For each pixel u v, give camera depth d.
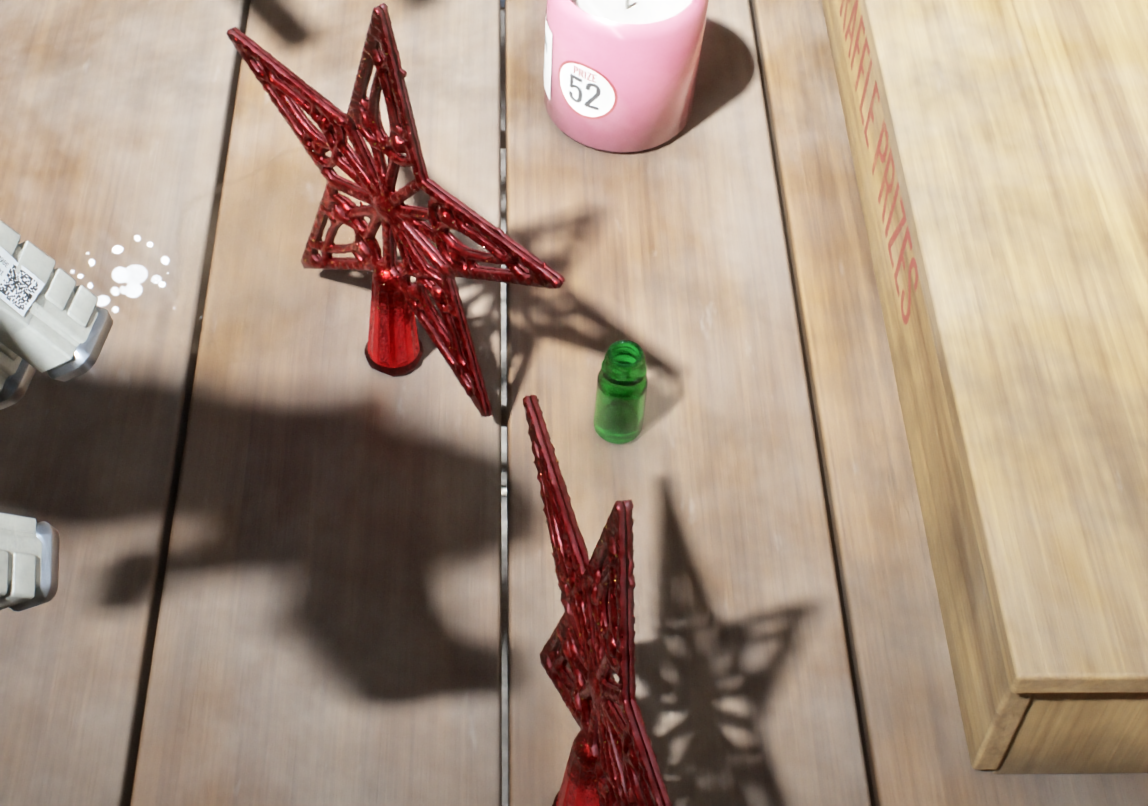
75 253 0.832
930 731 0.688
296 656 0.695
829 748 0.681
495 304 0.826
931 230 0.735
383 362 0.789
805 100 0.936
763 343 0.819
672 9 0.879
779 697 0.695
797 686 0.698
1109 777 0.680
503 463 1.673
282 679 0.687
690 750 0.677
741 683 0.698
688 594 0.724
